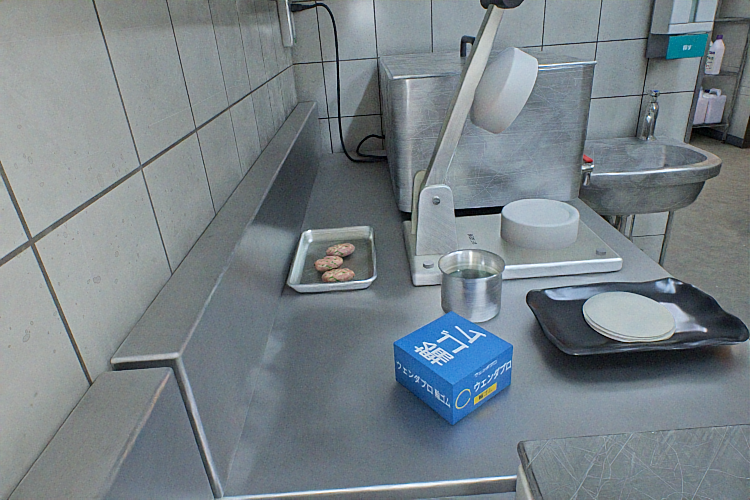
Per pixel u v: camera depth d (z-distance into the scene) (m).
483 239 0.764
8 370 0.248
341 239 0.850
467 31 1.289
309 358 0.558
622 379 0.494
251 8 0.861
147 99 0.428
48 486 0.242
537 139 0.849
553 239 0.708
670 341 0.519
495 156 0.859
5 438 0.243
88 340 0.317
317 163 1.260
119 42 0.386
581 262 0.680
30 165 0.275
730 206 2.853
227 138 0.659
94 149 0.340
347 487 0.401
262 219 0.607
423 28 1.282
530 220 0.731
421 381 0.473
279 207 0.719
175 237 0.466
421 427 0.454
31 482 0.245
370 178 1.165
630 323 0.549
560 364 0.520
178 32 0.512
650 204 1.195
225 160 0.643
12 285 0.255
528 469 0.328
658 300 0.596
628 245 0.760
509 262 0.689
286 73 1.190
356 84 1.337
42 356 0.274
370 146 1.413
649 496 0.303
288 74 1.219
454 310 0.601
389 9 1.260
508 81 0.614
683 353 0.523
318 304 0.663
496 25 0.622
